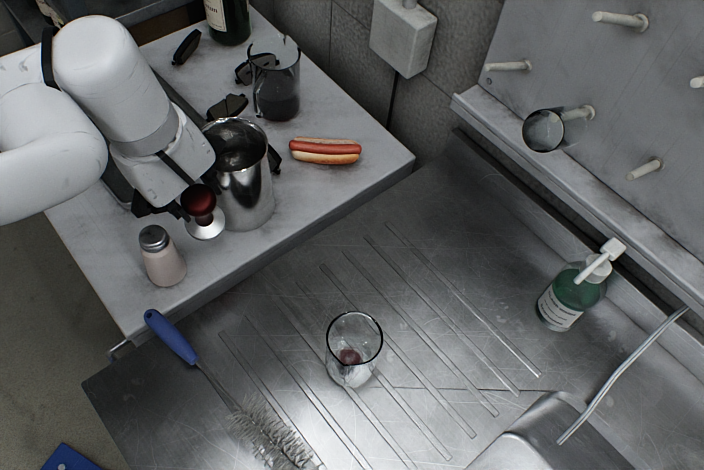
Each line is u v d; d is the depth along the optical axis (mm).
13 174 422
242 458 706
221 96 1080
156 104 544
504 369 793
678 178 660
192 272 872
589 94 697
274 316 812
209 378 755
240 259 891
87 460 1503
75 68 468
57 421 1564
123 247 888
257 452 711
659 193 692
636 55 622
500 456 961
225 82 1101
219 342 785
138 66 502
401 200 941
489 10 779
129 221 914
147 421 722
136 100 517
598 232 837
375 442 727
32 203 452
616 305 860
